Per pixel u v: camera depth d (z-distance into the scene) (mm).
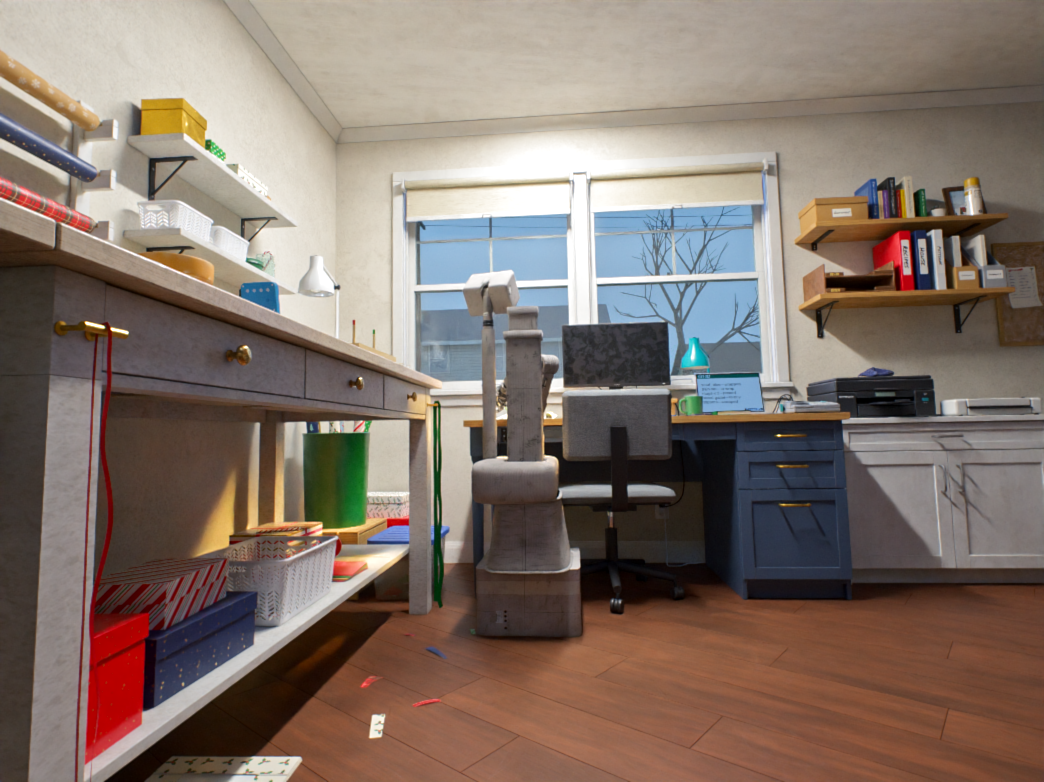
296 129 2886
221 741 1316
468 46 2659
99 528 1613
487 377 2164
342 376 1444
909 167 3120
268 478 2321
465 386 3262
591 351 2977
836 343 3072
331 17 2460
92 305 681
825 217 2904
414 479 2274
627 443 2258
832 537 2322
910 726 1325
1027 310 2998
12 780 588
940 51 2759
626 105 3162
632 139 3255
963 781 1117
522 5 2412
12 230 542
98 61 1652
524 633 1962
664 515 2991
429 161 3340
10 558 608
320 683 1617
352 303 3305
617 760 1209
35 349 626
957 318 3027
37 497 612
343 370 1451
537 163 3288
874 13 2498
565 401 2261
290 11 2422
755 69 2869
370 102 3089
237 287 2317
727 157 3186
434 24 2513
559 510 2028
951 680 1562
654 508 3075
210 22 2192
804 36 2635
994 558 2478
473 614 2214
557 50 2698
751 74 2908
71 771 637
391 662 1758
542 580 1971
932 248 2835
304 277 2248
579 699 1490
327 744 1294
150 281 721
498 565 1945
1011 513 2493
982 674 1596
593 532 3089
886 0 2423
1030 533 2480
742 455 2371
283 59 2693
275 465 2323
